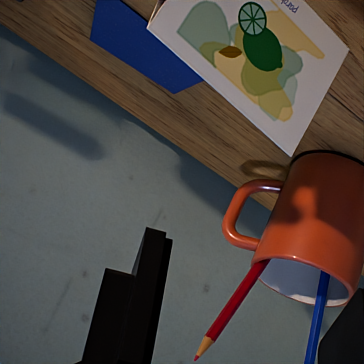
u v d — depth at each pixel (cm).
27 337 47.8
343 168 46.6
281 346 58.5
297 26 36.5
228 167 55.4
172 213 56.0
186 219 56.6
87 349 14.9
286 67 36.2
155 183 55.9
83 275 51.0
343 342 17.4
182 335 54.0
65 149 52.5
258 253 45.8
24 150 50.8
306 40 36.8
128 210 54.1
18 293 48.2
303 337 59.9
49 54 51.3
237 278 57.8
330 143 47.2
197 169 58.2
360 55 38.7
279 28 35.9
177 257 55.4
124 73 49.7
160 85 49.2
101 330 15.3
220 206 58.5
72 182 52.2
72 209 51.7
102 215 52.9
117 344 15.2
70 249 50.9
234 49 34.5
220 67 34.1
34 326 48.3
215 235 57.6
